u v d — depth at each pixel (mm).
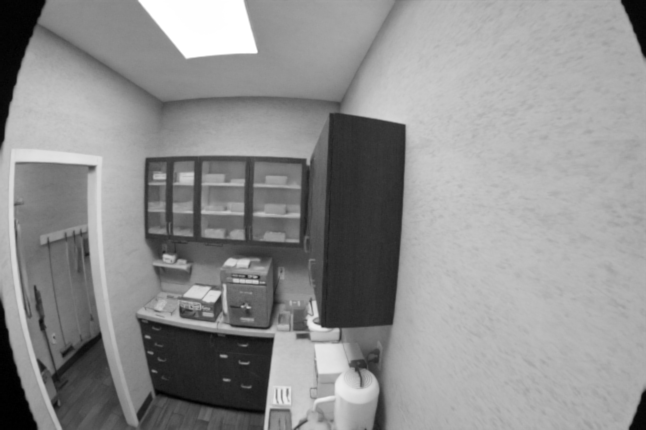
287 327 2095
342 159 905
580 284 228
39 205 1184
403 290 928
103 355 2078
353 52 1531
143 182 1993
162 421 1681
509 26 349
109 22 740
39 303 1034
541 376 279
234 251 2526
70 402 1089
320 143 1205
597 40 144
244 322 2016
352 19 1169
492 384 405
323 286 940
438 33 643
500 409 363
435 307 688
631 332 107
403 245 950
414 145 864
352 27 1245
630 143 122
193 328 1919
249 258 2373
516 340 360
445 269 650
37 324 987
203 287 2313
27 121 391
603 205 188
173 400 1999
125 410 1412
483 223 495
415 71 829
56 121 702
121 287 1607
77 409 1103
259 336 2026
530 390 297
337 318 960
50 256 1376
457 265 593
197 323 1953
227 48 1398
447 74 621
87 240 2160
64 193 1679
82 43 738
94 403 1352
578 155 234
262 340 2077
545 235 313
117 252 1569
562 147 268
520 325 356
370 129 911
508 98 393
